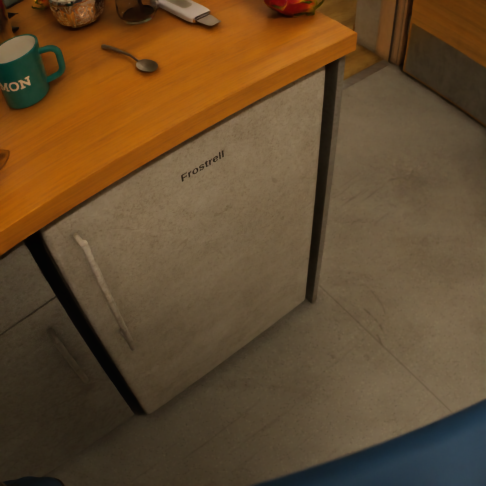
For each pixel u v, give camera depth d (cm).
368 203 181.1
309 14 87.2
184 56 82.6
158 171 80.7
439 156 193.3
